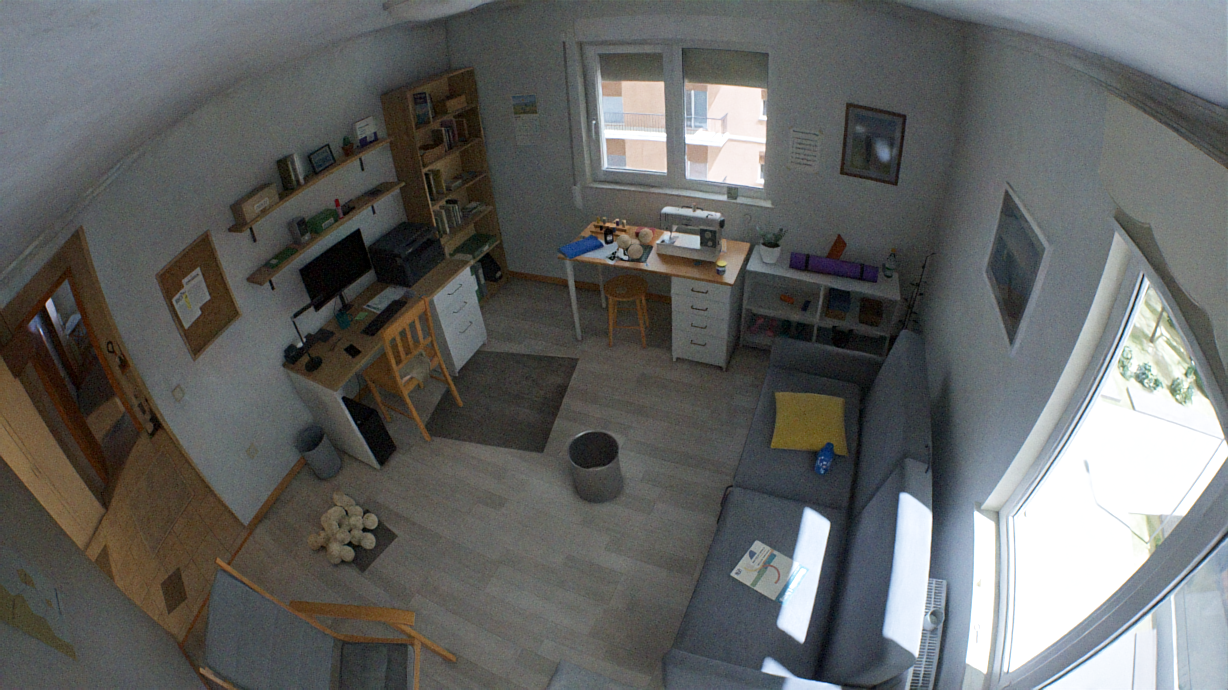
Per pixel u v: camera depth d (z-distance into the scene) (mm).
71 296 4705
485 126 3780
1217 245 265
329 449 2864
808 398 2575
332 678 1836
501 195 4172
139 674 742
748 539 2085
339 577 2343
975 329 1969
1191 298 365
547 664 2046
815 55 2605
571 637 2161
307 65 2236
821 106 2807
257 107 2015
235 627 1223
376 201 2985
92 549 1825
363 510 2723
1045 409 1136
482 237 4296
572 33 3047
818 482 2283
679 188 3656
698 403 3341
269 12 447
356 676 1599
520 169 3938
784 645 1682
